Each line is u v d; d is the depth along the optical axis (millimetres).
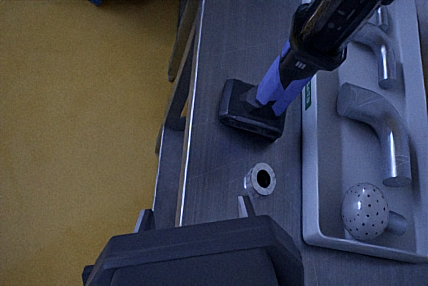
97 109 1439
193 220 501
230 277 183
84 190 1347
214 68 572
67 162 1356
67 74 1441
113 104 1462
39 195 1300
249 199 278
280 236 210
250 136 559
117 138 1431
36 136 1349
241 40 599
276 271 204
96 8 1549
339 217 562
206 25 588
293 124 586
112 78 1489
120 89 1486
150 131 1476
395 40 695
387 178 576
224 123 547
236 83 545
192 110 543
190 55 906
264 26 620
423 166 601
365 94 585
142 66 1540
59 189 1324
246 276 182
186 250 200
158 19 1619
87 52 1487
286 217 541
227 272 186
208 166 527
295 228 540
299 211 549
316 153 531
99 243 1315
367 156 607
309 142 554
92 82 1461
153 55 1567
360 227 513
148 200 1403
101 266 199
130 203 1382
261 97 500
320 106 606
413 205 606
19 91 1373
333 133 600
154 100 1515
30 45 1429
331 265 541
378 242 571
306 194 542
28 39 1433
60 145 1364
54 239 1278
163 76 1555
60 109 1398
